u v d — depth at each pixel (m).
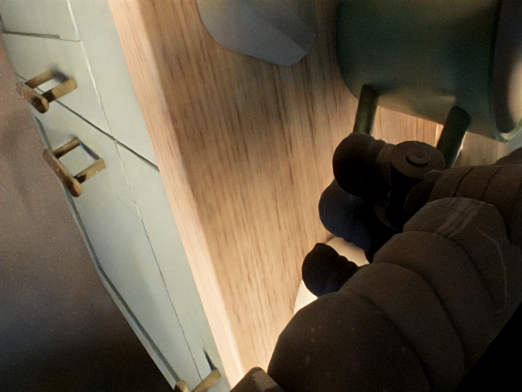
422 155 0.085
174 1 0.170
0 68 0.865
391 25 0.202
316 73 0.234
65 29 0.337
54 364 1.103
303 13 0.216
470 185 0.053
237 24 0.190
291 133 0.232
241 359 0.248
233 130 0.206
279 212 0.240
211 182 0.204
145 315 0.691
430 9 0.184
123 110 0.292
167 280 0.400
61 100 0.481
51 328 1.076
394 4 0.200
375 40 0.211
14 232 0.962
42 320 1.055
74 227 1.060
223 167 0.207
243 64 0.200
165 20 0.170
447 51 0.180
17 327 1.014
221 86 0.195
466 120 0.187
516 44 0.219
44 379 1.092
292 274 0.260
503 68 0.225
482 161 0.350
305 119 0.236
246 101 0.207
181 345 0.488
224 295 0.227
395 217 0.088
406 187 0.083
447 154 0.184
